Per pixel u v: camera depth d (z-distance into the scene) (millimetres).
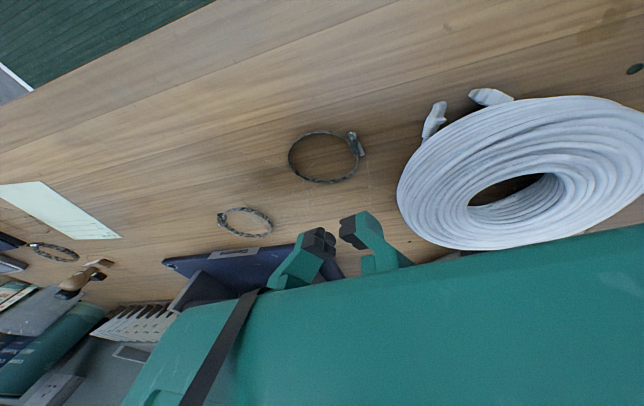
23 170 244
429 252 306
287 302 72
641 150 126
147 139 202
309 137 189
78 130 200
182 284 462
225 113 178
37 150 221
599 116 114
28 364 548
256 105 172
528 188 204
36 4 720
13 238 359
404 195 180
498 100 148
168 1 691
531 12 122
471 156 136
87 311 673
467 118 153
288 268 102
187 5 694
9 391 510
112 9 715
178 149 208
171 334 103
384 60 144
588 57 135
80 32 768
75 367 672
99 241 351
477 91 143
